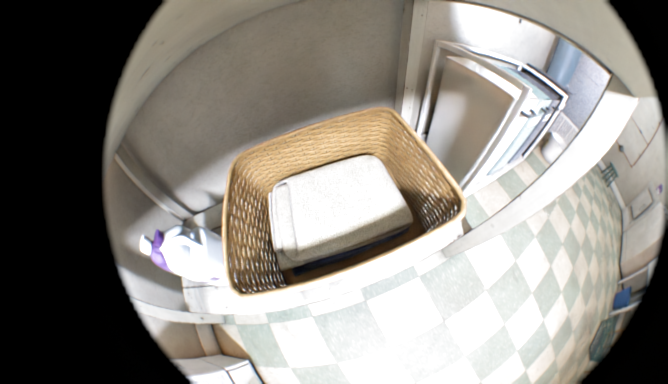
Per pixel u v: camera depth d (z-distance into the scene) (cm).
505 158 68.8
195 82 19.1
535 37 50.0
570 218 68.6
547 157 99.3
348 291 35.7
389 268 40.0
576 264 48.0
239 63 25.6
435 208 38.6
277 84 37.2
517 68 70.7
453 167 67.5
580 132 10.7
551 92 55.2
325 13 27.2
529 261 56.7
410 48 38.0
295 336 37.6
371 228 34.2
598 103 6.4
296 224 32.7
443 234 45.9
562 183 15.4
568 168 13.9
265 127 45.4
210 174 42.6
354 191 38.7
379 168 44.1
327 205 35.8
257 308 27.9
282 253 32.4
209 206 51.6
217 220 41.4
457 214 26.4
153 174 18.8
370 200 37.7
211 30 8.2
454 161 65.5
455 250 52.3
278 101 41.5
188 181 36.1
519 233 66.2
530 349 26.0
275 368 23.9
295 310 44.8
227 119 34.7
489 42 50.8
